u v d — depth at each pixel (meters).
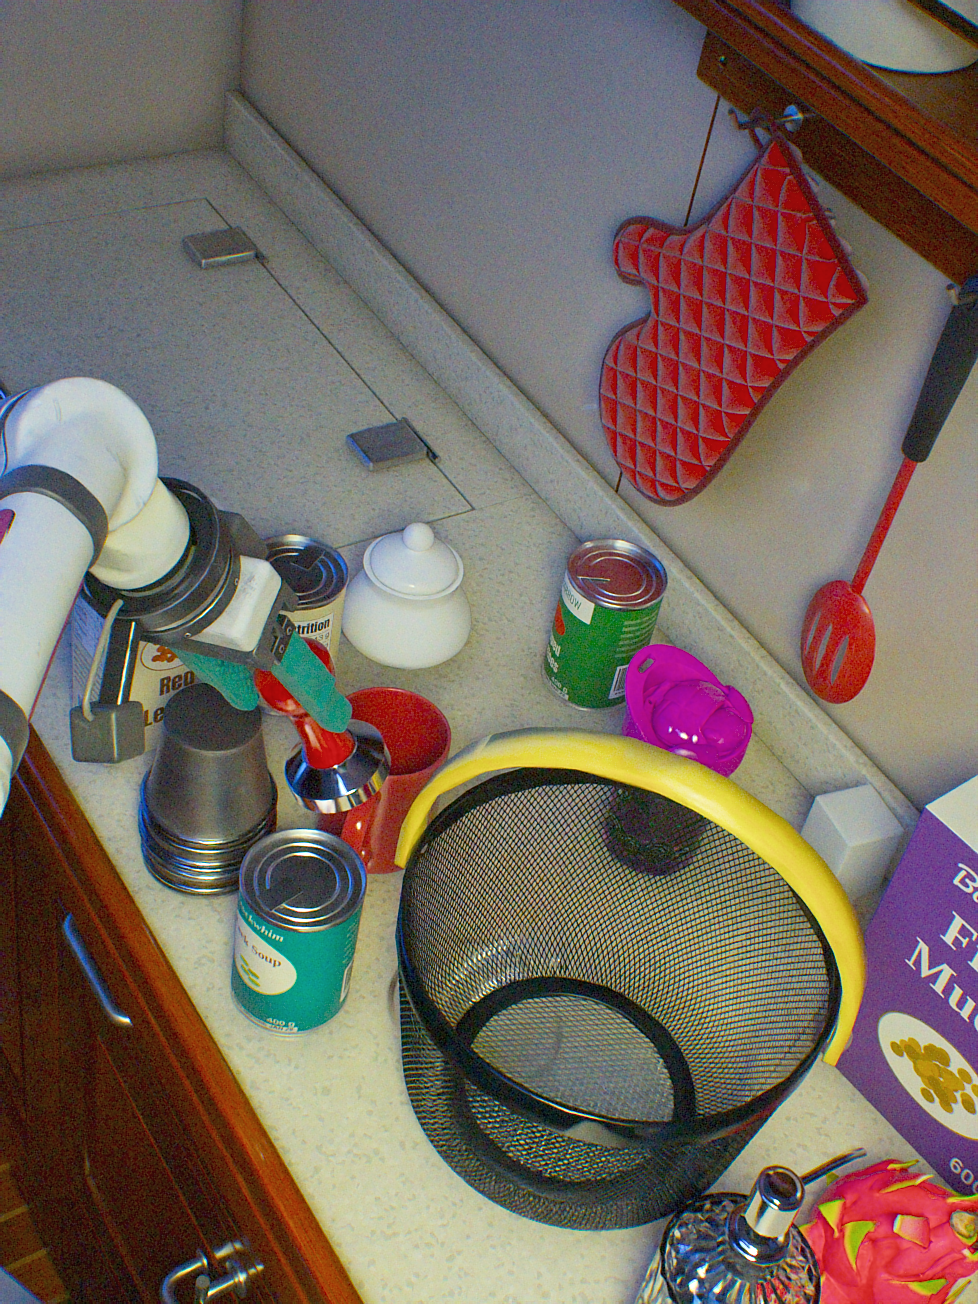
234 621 0.781
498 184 1.442
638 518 1.398
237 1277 1.216
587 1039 1.112
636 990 1.145
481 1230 1.009
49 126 1.702
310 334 1.610
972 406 1.076
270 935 1.014
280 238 1.715
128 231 1.681
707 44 1.165
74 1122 1.537
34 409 0.675
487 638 1.359
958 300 0.982
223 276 1.653
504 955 1.148
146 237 1.678
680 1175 0.950
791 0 0.952
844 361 1.159
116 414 0.697
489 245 1.479
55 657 1.272
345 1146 1.032
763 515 1.274
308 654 0.854
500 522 1.462
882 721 1.228
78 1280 1.719
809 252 1.082
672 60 1.220
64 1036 1.477
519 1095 0.894
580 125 1.327
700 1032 1.130
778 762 1.314
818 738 1.267
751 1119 0.918
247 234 1.711
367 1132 1.041
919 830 0.989
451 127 1.477
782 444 1.234
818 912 0.892
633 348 1.256
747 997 1.088
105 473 0.680
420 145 1.526
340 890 1.032
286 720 1.265
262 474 1.457
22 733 0.583
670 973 1.138
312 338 1.606
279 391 1.541
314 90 1.657
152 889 1.140
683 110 1.224
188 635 0.780
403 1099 1.060
